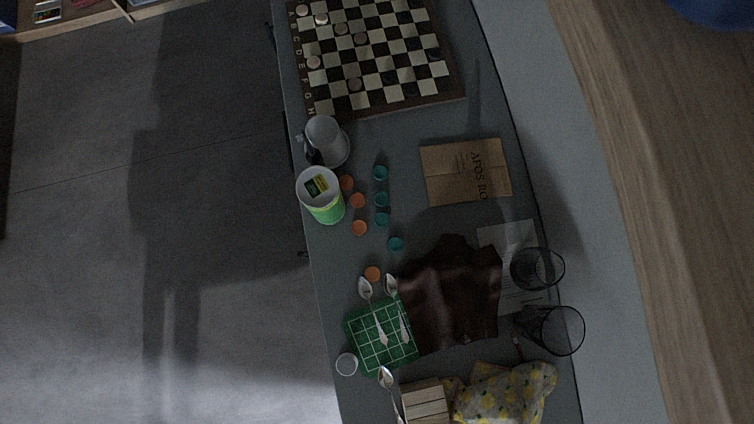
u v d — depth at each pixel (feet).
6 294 5.119
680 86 0.579
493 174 2.436
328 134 2.123
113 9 5.763
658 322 0.592
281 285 5.201
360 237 2.369
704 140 0.560
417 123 2.510
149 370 4.949
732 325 0.502
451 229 2.381
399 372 2.218
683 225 0.532
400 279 2.249
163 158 5.538
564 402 2.174
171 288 5.176
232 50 5.883
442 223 2.387
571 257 2.101
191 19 6.012
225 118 5.656
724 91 0.578
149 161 5.529
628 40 0.594
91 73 5.833
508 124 2.515
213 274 5.220
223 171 5.499
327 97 2.492
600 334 1.886
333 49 2.562
